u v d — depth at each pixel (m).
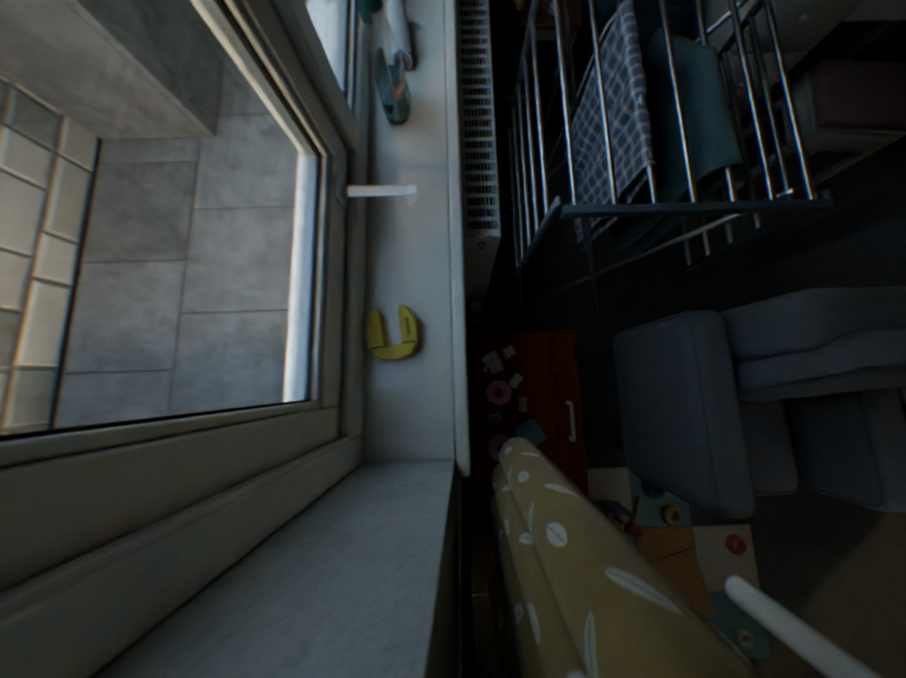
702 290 1.461
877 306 0.622
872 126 1.109
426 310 0.536
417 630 0.157
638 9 0.675
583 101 0.791
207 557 0.197
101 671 0.141
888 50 1.361
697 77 0.583
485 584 0.655
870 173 1.567
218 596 0.188
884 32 1.360
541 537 0.252
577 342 1.416
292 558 0.227
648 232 0.796
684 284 1.465
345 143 0.495
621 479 1.315
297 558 0.227
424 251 0.553
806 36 0.999
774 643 1.233
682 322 0.856
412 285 0.543
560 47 0.576
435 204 0.568
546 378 0.941
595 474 1.317
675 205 0.523
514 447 0.516
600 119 0.697
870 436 0.792
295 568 0.215
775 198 0.531
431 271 0.547
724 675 0.111
